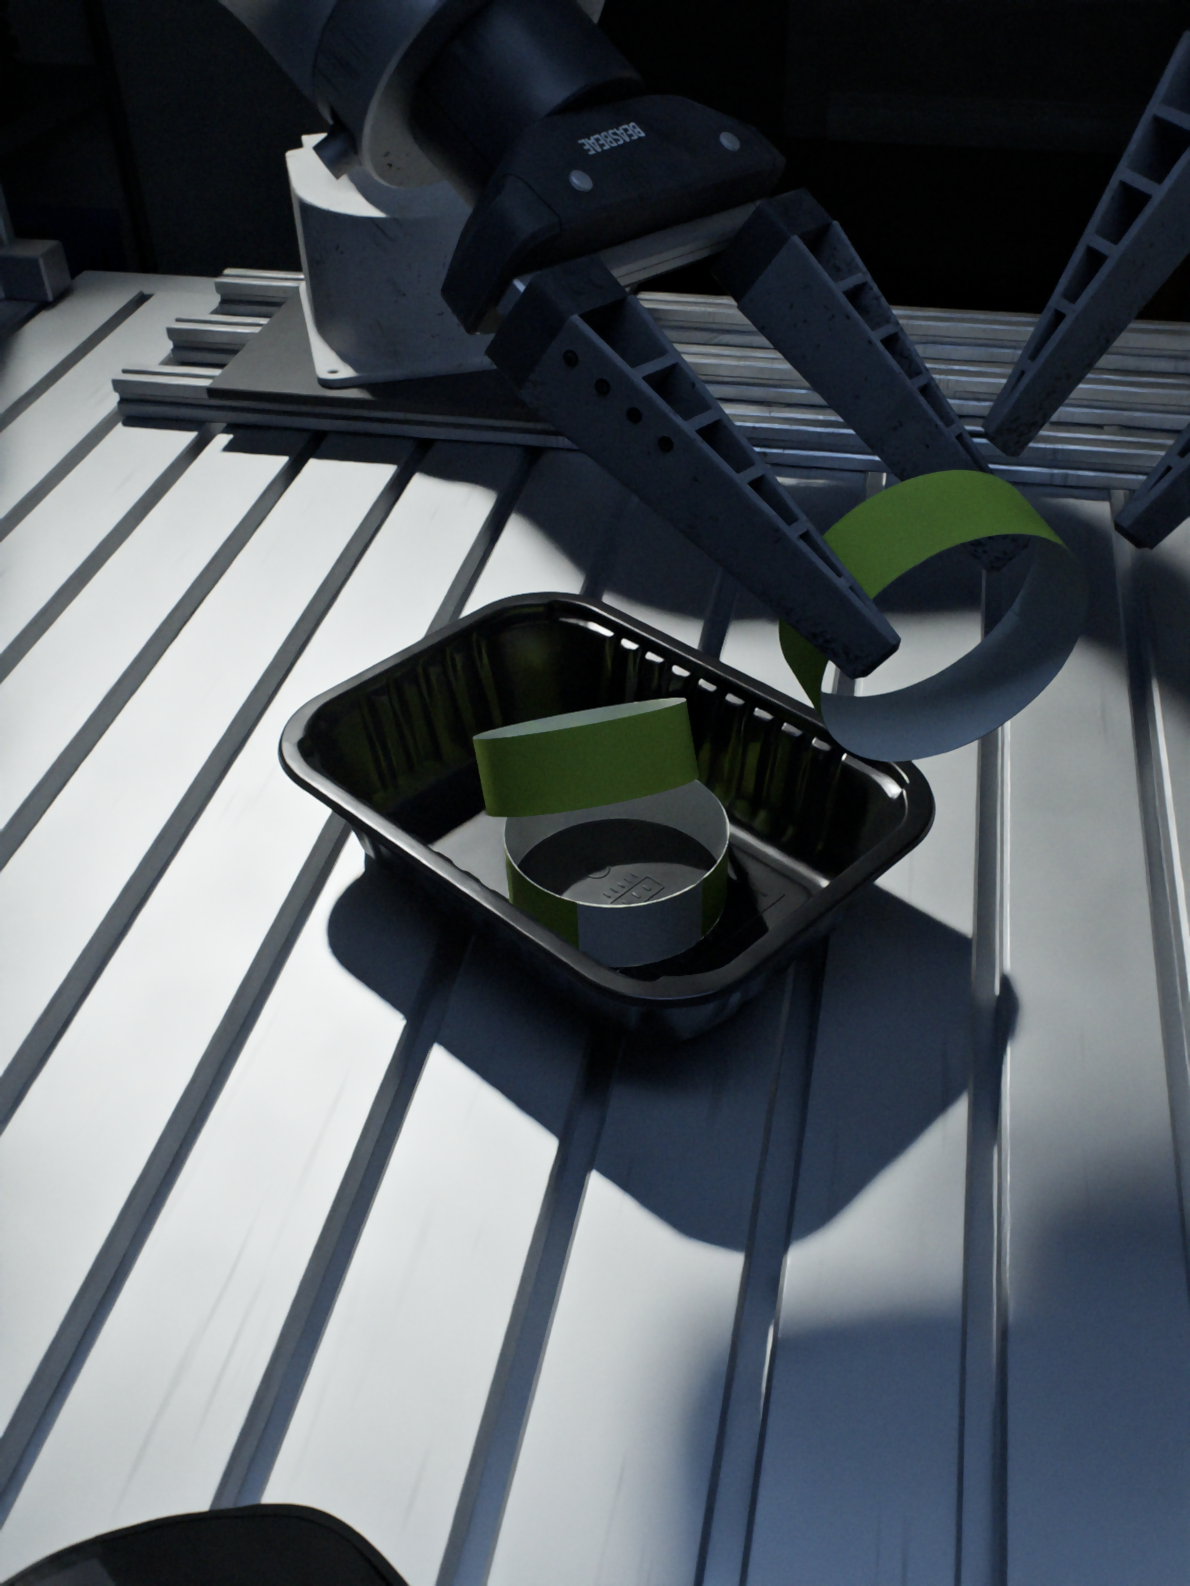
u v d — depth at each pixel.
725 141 0.377
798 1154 0.410
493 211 0.326
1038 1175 0.402
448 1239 0.391
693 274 3.097
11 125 2.072
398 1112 0.438
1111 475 0.680
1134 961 0.461
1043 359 0.364
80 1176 0.408
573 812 0.510
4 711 0.573
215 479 0.711
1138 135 0.357
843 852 0.486
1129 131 3.593
